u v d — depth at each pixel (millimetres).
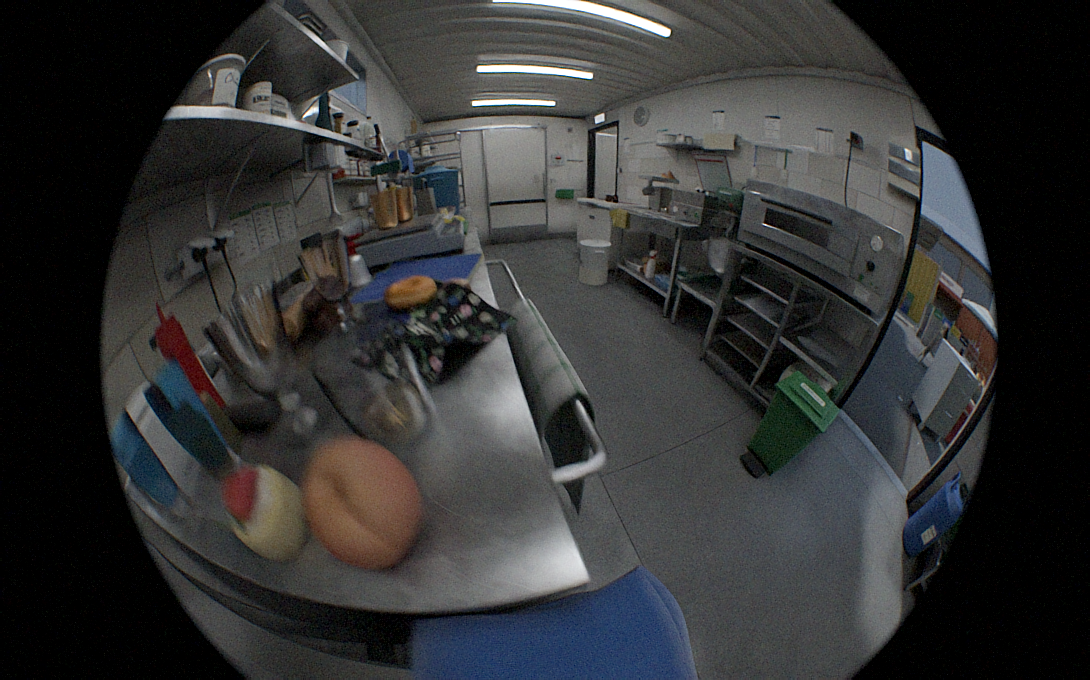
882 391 1178
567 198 4394
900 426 805
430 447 201
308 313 370
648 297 2579
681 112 1846
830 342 1021
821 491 762
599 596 124
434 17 639
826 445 972
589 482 1046
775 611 403
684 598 587
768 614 407
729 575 613
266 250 464
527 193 4129
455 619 106
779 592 465
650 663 70
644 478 1042
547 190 4184
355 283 544
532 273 3153
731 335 1621
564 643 89
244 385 241
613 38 1043
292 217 574
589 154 3962
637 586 126
